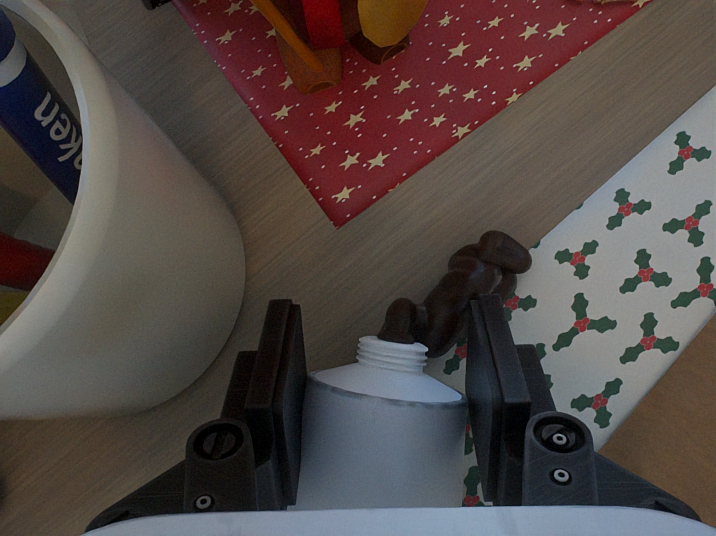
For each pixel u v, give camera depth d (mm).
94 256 114
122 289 127
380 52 207
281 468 140
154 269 136
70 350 123
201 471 120
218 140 213
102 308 123
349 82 212
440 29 213
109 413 176
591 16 207
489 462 139
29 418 148
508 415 131
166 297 145
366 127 208
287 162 209
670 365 181
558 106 202
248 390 134
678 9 204
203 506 113
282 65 217
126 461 193
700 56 200
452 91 207
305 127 210
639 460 174
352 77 212
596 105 200
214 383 195
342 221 202
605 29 205
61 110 141
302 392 164
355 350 192
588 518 92
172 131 216
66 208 205
